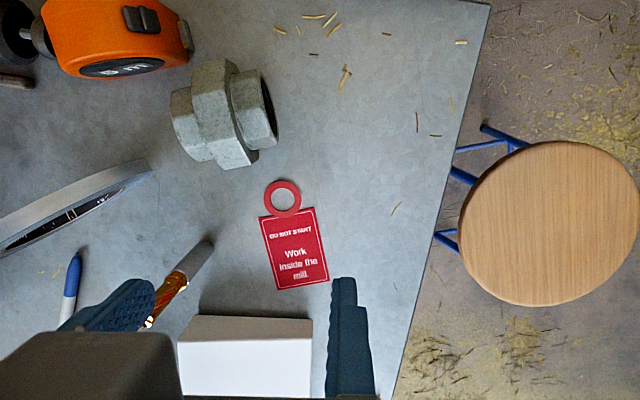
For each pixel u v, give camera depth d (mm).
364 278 315
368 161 287
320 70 270
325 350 335
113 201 301
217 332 299
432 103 275
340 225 302
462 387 1365
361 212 299
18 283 323
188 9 261
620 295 1251
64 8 197
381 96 274
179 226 305
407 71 269
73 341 71
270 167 290
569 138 1114
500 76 1071
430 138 281
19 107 282
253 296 322
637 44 1038
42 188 299
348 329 123
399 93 273
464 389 1367
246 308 325
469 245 632
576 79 1069
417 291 317
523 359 1327
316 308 323
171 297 226
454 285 1255
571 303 1264
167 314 328
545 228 621
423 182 291
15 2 239
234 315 327
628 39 1036
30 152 291
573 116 1097
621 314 1271
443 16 259
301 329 307
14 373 63
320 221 302
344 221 301
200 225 305
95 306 146
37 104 281
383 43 264
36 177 297
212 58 269
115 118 283
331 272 314
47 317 332
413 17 259
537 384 1356
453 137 281
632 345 1303
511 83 1076
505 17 1029
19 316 332
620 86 1071
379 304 321
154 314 204
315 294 320
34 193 300
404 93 273
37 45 237
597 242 626
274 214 299
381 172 289
